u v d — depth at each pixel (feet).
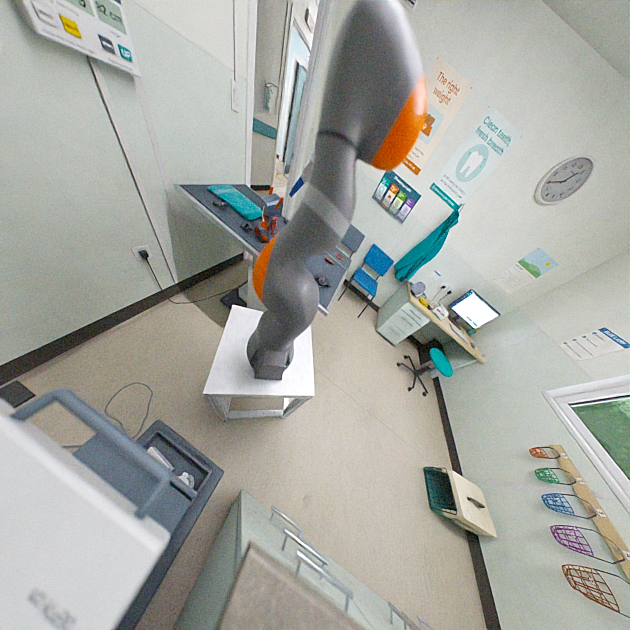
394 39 0.694
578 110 3.657
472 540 4.266
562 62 3.456
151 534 0.849
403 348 8.274
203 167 3.303
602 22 2.930
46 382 2.500
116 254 2.750
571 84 3.538
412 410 6.094
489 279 6.065
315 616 0.846
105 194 2.307
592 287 4.620
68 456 0.903
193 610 1.328
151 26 1.962
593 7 2.871
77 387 2.621
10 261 1.897
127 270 3.009
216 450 3.004
